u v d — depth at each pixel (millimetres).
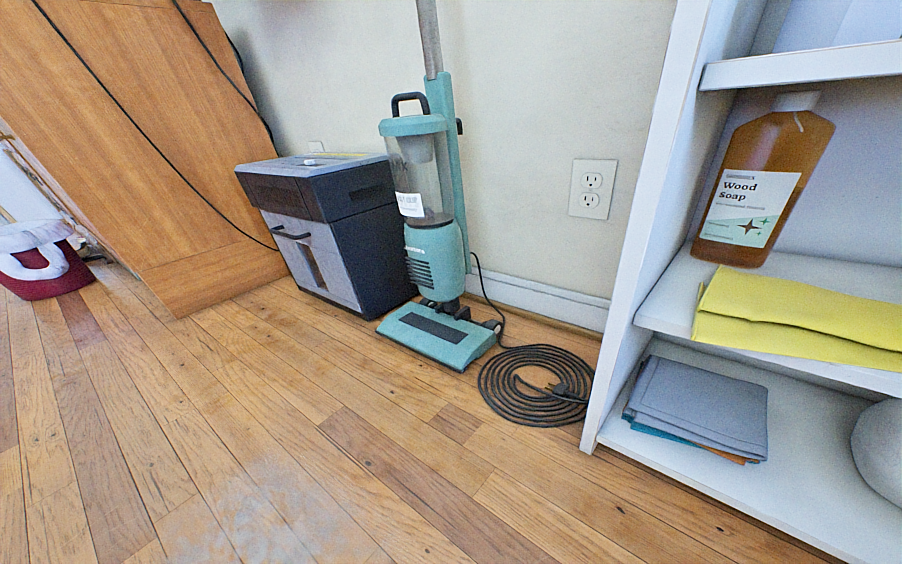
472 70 582
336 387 657
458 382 641
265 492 484
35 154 666
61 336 920
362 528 431
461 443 526
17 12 601
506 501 444
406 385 646
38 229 1075
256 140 943
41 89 647
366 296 796
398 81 687
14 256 1055
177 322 932
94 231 1033
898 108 318
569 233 644
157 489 502
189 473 521
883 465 341
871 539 328
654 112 222
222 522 452
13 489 523
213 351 798
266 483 495
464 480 474
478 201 735
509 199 684
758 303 315
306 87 868
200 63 804
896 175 341
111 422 627
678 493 435
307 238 768
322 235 714
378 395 629
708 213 397
